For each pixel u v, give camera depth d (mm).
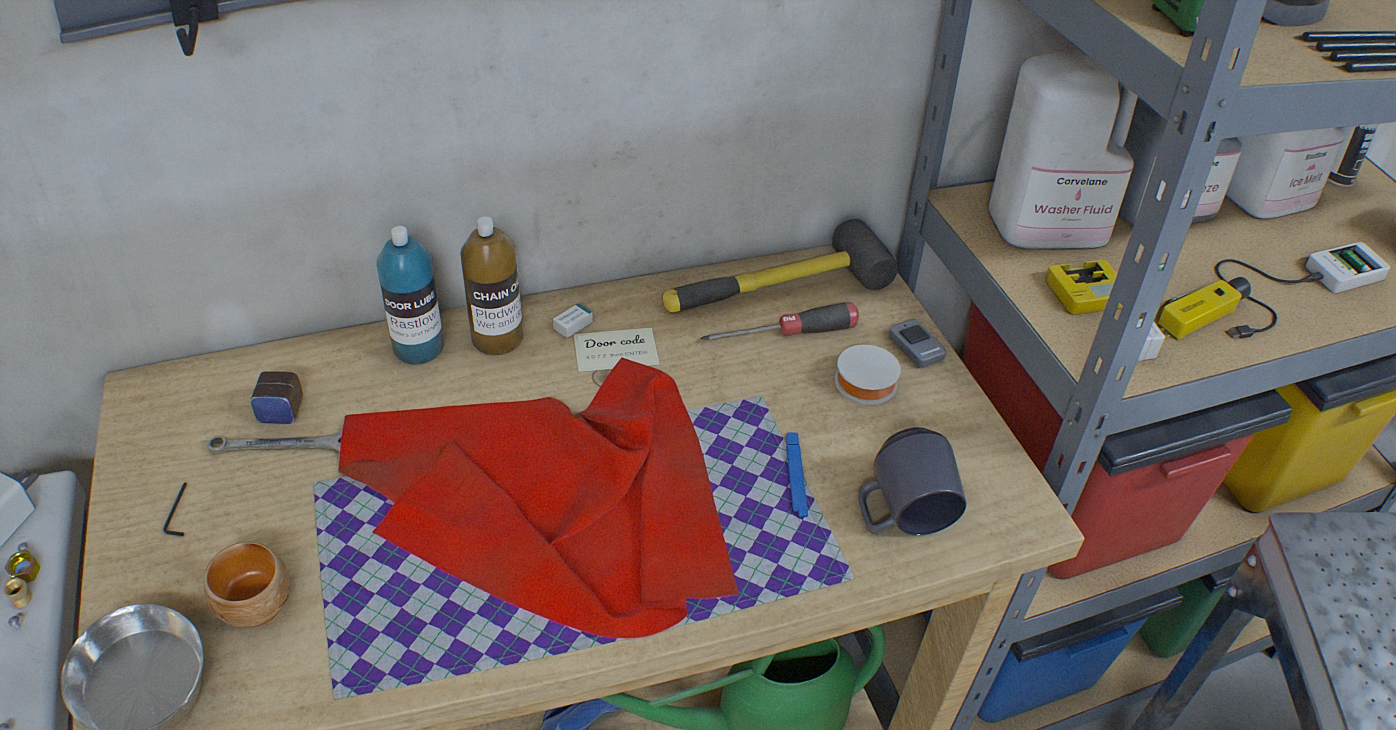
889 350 1345
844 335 1363
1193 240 1391
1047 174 1270
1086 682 1807
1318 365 1251
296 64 1093
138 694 920
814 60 1298
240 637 992
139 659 949
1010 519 1142
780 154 1381
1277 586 1258
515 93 1205
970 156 1482
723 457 1199
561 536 1083
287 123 1136
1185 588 1755
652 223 1393
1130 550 1498
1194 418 1310
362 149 1189
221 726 917
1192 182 931
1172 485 1387
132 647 958
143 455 1163
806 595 1063
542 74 1199
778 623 1037
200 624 999
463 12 1118
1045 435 1433
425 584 1054
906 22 1299
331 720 932
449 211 1283
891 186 1475
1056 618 1471
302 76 1105
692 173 1359
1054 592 1480
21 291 1150
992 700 1734
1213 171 1359
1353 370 1393
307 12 1058
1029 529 1132
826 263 1423
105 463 1150
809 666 1658
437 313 1274
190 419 1210
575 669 990
